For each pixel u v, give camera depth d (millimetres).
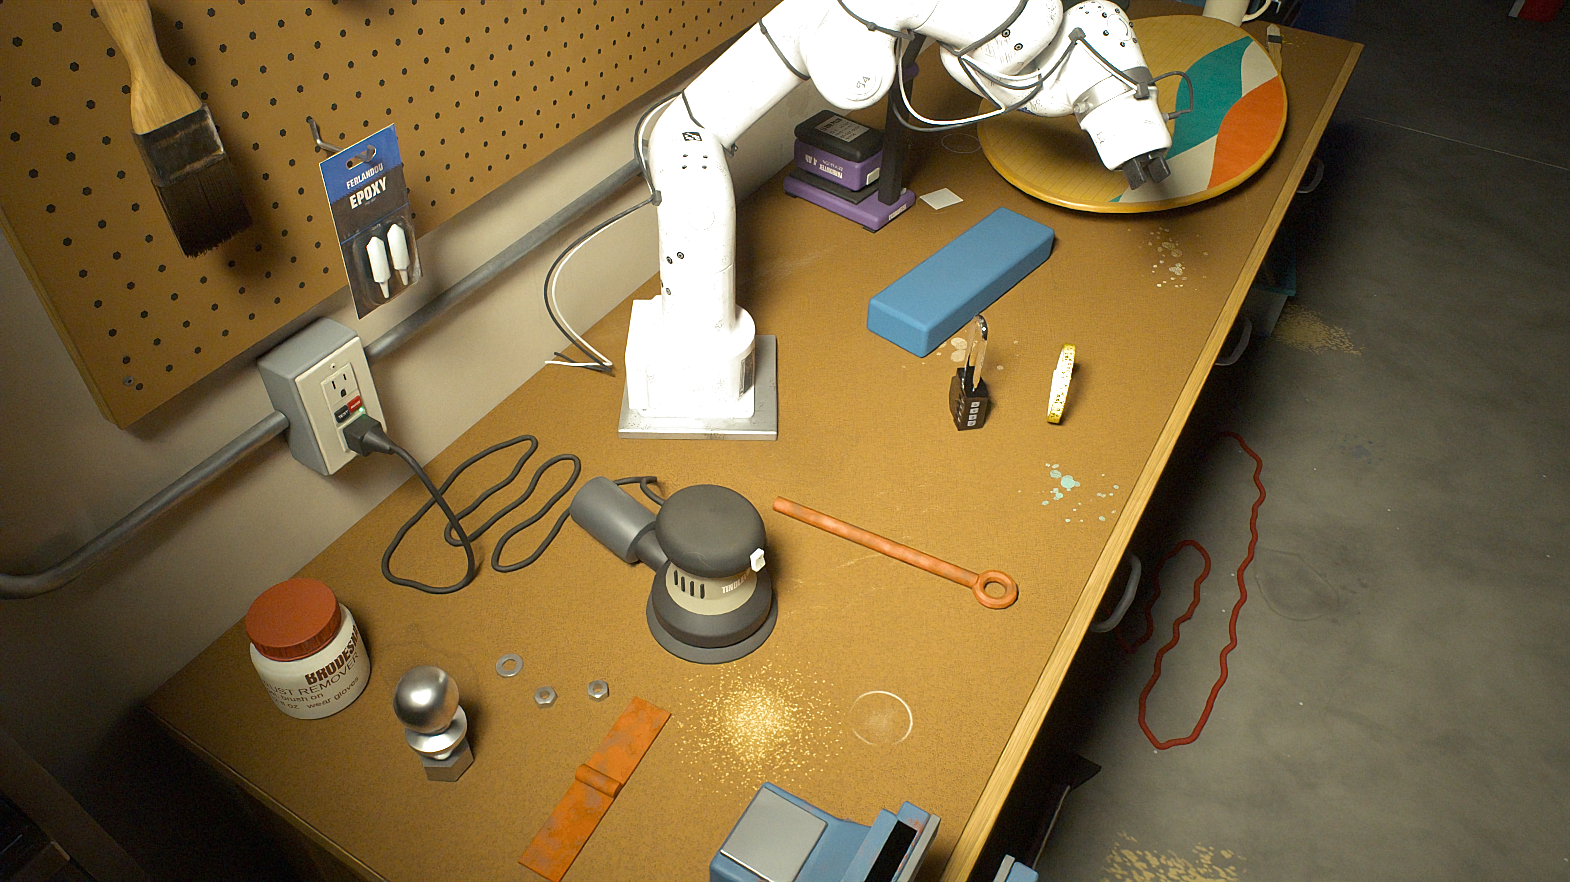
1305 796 1876
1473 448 2535
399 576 1046
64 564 808
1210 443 2508
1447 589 2222
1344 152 3567
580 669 974
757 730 934
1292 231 2890
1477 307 2948
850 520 1114
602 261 1312
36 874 659
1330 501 2397
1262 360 2756
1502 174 3488
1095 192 1484
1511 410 2638
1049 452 1195
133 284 762
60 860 670
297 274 886
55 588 802
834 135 1490
